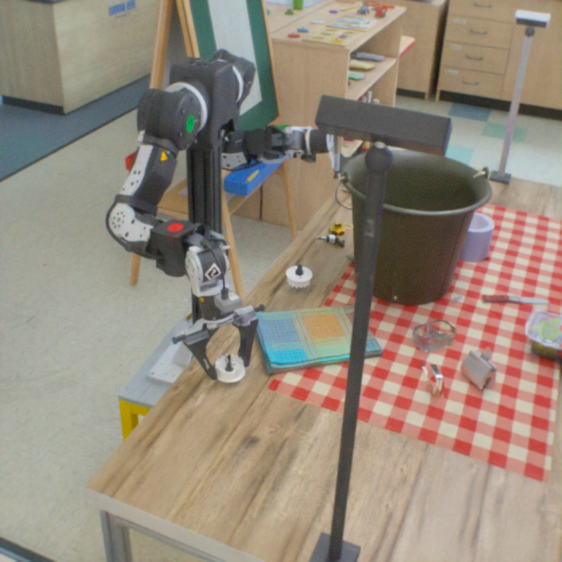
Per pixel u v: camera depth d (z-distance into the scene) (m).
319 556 0.933
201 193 1.542
